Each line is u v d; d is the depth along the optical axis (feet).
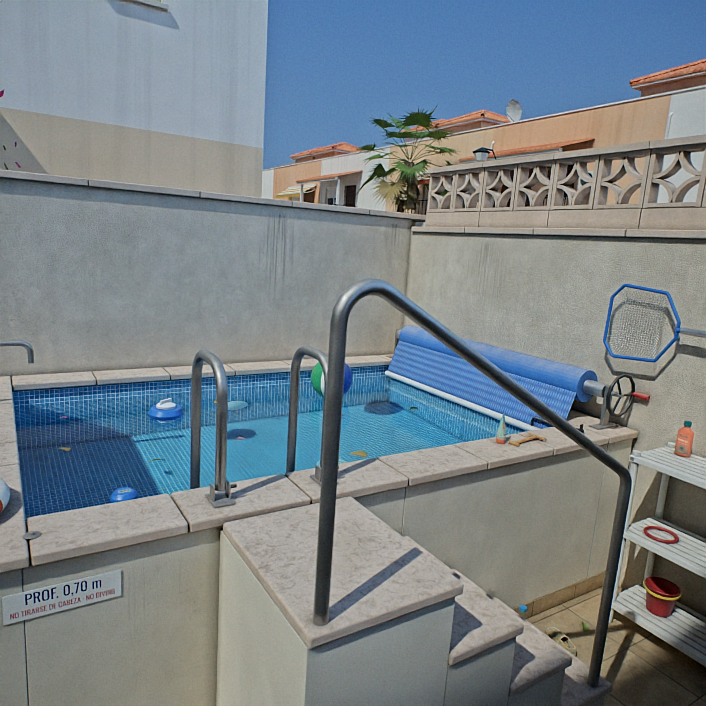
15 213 10.252
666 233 9.192
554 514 9.055
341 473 7.145
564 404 10.153
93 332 11.334
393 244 14.747
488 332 12.756
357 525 5.975
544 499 8.836
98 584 5.362
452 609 5.085
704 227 8.937
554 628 8.861
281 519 5.996
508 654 5.680
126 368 11.807
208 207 12.051
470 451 8.246
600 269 10.317
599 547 9.963
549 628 8.874
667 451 9.031
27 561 4.944
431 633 4.998
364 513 6.253
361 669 4.627
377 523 6.046
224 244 12.390
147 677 5.832
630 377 9.622
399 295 4.141
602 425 9.864
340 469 7.270
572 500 9.244
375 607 4.637
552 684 6.232
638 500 9.893
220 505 6.035
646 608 9.009
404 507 7.286
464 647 5.285
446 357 12.902
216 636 6.173
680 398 9.200
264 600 4.964
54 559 5.057
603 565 10.153
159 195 11.487
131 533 5.408
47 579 5.116
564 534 9.313
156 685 5.904
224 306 12.664
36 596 5.085
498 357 11.616
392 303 4.155
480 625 5.613
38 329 10.809
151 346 11.989
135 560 5.519
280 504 6.219
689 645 8.249
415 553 5.500
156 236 11.610
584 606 9.625
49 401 10.543
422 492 7.402
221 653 6.080
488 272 12.674
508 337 12.260
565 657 6.282
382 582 4.989
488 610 5.858
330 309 14.127
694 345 8.977
